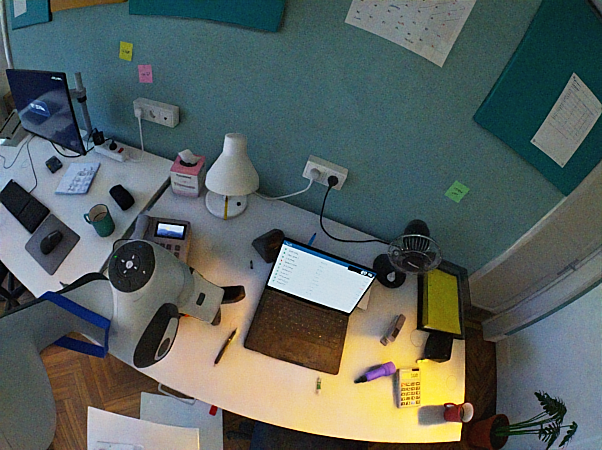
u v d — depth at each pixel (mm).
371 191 984
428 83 624
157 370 583
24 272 557
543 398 811
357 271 747
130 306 258
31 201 691
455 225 988
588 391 664
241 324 742
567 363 955
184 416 1007
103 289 291
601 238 856
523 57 429
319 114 801
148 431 465
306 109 798
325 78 703
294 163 978
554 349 1130
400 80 645
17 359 95
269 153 970
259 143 945
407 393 703
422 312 933
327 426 609
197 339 675
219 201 969
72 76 814
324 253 733
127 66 766
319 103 772
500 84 518
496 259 1039
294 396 648
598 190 702
